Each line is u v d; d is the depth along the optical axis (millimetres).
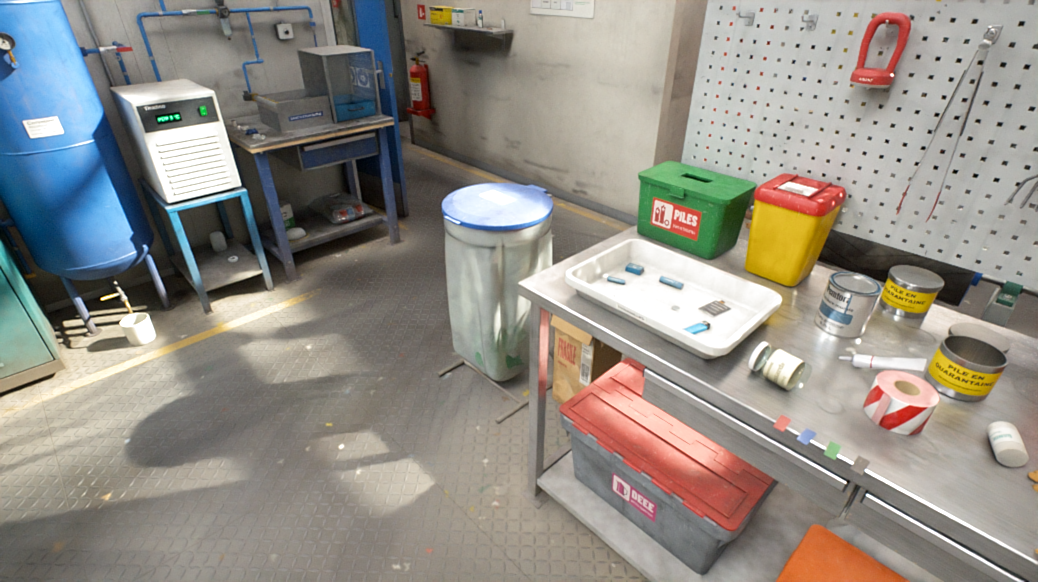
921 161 1213
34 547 1729
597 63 3603
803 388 1073
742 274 1471
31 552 1715
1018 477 887
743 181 1539
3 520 1813
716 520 1325
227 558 1699
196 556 1704
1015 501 847
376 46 3414
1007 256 1193
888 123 1264
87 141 2338
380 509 1853
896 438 960
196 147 2563
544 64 3944
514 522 1811
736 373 1112
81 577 1645
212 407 2279
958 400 1044
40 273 2812
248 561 1690
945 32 1133
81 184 2357
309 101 2931
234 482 1949
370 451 2075
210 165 2633
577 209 4147
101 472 1986
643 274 1461
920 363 1048
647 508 1559
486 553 1715
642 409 1656
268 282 3068
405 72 5273
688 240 1558
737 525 1313
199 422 2204
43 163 2245
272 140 2765
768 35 1384
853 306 1173
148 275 3173
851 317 1187
